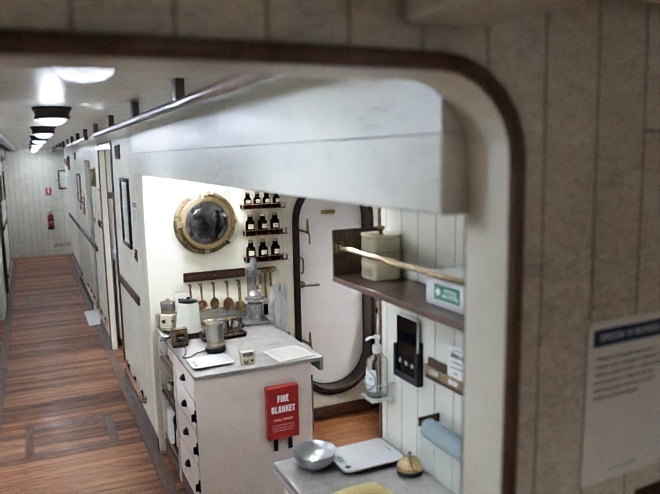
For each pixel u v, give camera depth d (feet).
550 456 3.481
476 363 3.459
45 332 23.490
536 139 3.159
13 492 12.099
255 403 10.971
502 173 3.149
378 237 6.436
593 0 3.210
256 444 11.075
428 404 6.490
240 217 13.953
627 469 3.768
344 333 15.803
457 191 3.392
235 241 13.973
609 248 3.473
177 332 11.990
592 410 3.567
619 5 3.290
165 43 2.309
